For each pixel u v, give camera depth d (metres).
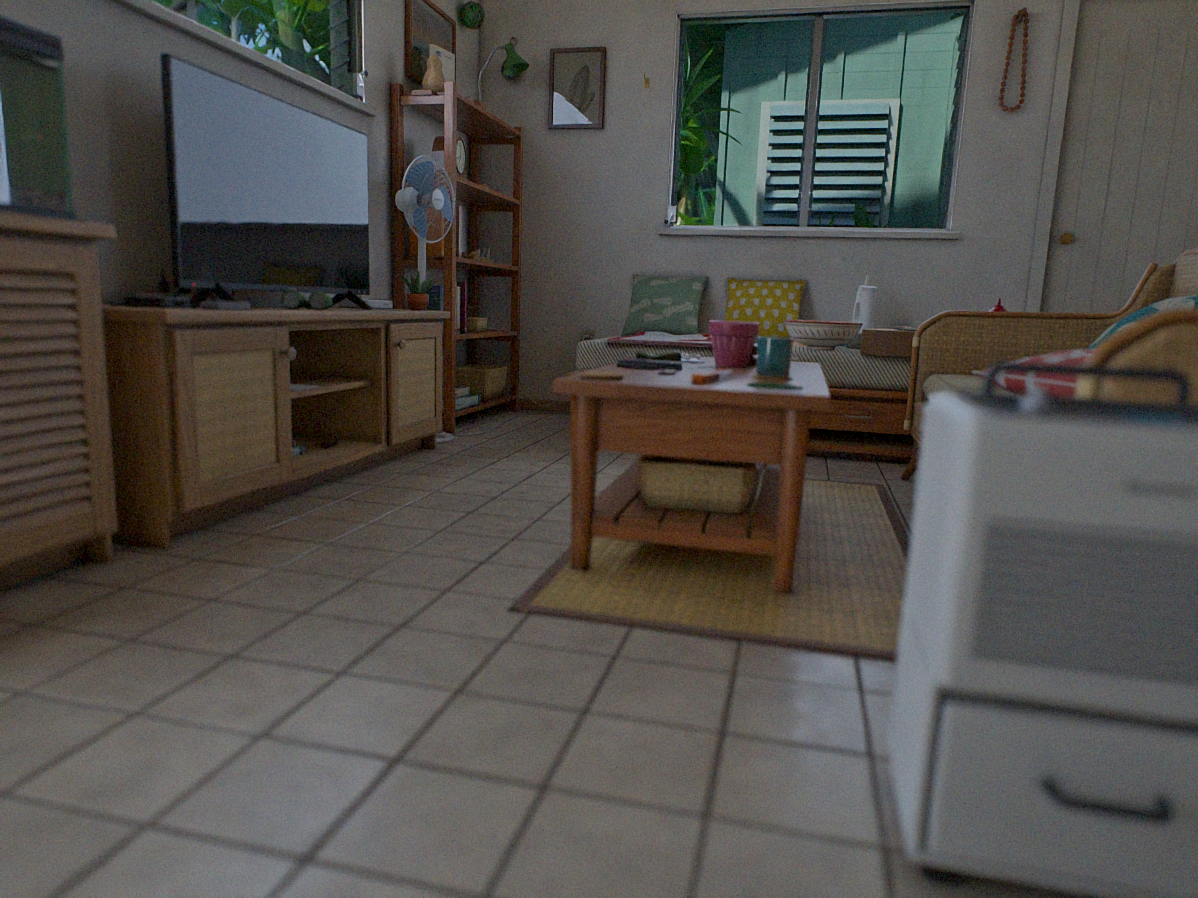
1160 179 3.735
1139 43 3.668
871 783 1.056
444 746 1.106
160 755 1.060
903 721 0.948
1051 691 0.764
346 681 1.282
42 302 1.548
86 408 1.661
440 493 2.544
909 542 2.160
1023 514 0.745
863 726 1.200
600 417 1.774
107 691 1.223
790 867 0.890
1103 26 3.691
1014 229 3.876
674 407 1.731
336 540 2.021
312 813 0.953
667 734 1.158
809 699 1.278
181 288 2.207
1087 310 3.894
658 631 1.523
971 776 0.812
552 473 2.903
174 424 1.860
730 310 4.083
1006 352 2.821
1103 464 0.722
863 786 1.048
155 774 1.018
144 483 1.879
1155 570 0.723
